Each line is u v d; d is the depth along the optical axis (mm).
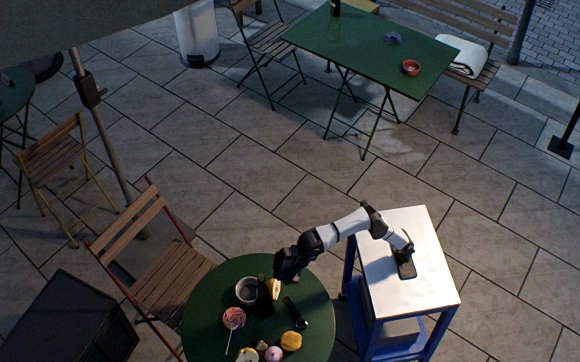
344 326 2505
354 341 2450
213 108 3642
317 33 2978
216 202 3060
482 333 2443
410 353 2171
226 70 3945
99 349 2139
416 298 1819
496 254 2749
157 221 2900
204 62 3995
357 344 2232
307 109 3602
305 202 3041
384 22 3051
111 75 3970
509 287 2607
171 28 4402
